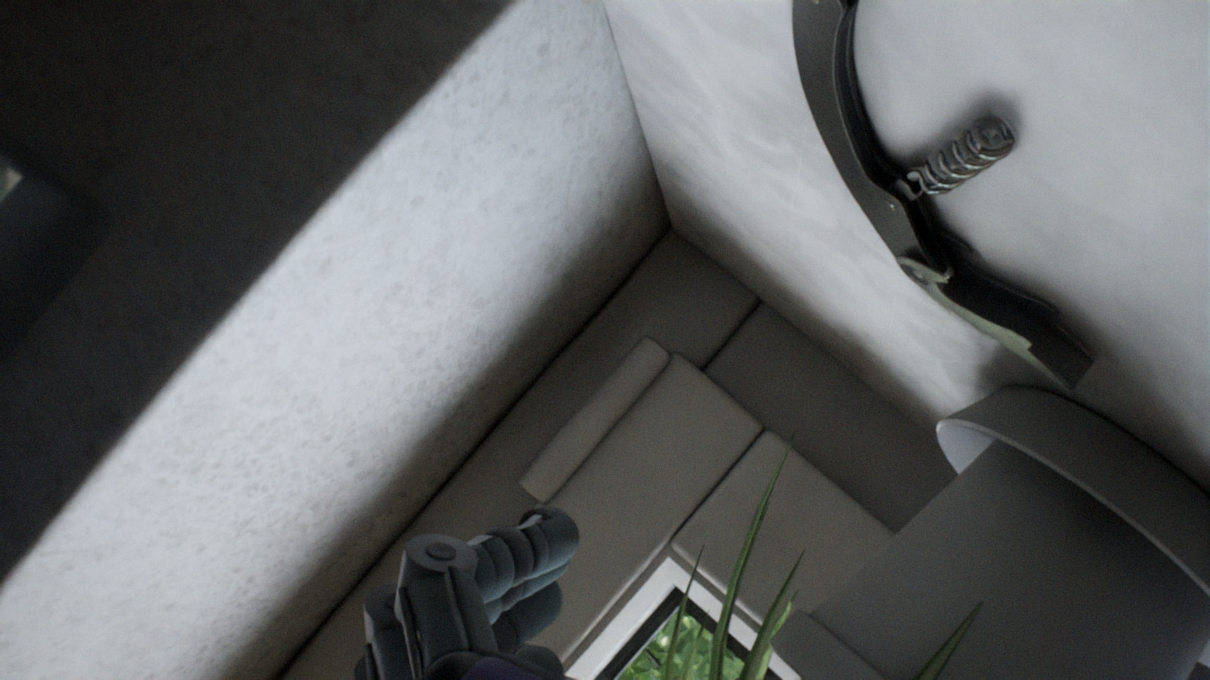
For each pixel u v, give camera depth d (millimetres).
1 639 313
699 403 501
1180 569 305
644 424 503
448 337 433
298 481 410
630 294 541
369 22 320
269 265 308
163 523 350
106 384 306
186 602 400
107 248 317
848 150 273
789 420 515
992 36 199
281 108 318
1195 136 176
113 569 342
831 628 331
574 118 395
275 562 441
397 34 318
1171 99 173
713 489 495
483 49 319
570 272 489
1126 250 226
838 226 356
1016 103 212
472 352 462
